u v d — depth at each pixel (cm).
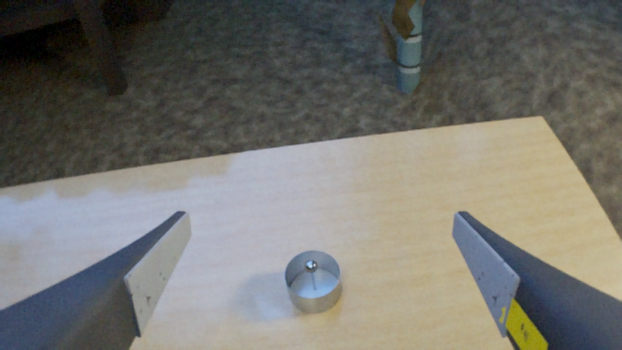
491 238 11.3
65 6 219.6
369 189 78.5
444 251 68.1
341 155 85.1
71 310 7.3
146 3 321.3
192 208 78.0
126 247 10.6
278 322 61.5
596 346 6.0
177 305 64.2
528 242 67.6
